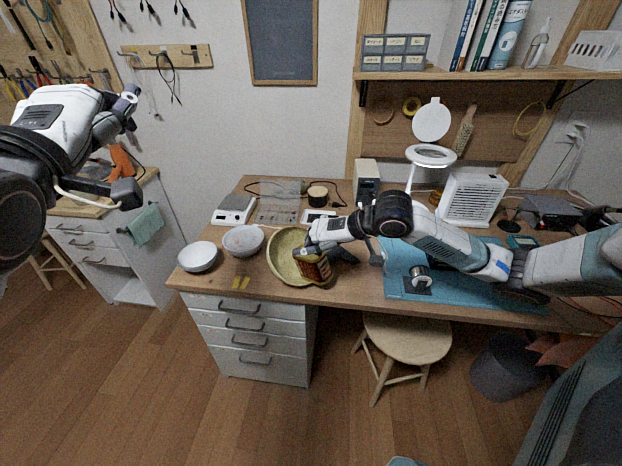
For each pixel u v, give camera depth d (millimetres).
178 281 742
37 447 1030
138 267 1308
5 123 1316
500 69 775
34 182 179
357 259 761
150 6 906
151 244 1389
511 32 719
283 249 762
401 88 946
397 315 963
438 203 1000
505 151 1029
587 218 914
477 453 987
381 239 864
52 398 1167
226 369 1112
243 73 1038
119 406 1136
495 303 658
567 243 389
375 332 911
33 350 1347
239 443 1026
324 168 1246
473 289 694
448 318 648
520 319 624
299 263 678
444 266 751
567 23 813
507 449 994
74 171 232
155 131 1254
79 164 238
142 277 1341
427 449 999
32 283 1710
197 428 1068
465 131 943
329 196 1097
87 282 1707
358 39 884
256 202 1045
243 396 1157
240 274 758
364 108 1017
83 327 1446
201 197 1469
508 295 527
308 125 1129
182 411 1116
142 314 1504
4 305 1575
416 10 846
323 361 1271
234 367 1085
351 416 1089
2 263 163
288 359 961
